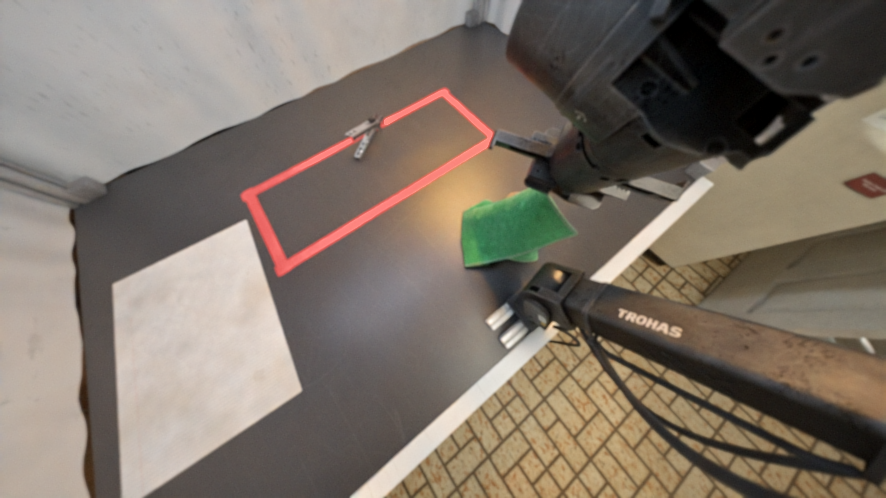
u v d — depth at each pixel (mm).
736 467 990
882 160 594
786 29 53
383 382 377
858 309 743
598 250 460
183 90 524
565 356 1174
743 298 1081
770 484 967
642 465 1000
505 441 1043
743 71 79
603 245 465
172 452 347
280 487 328
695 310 180
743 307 1035
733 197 866
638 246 465
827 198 696
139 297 443
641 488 971
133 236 497
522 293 309
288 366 390
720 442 177
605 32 82
